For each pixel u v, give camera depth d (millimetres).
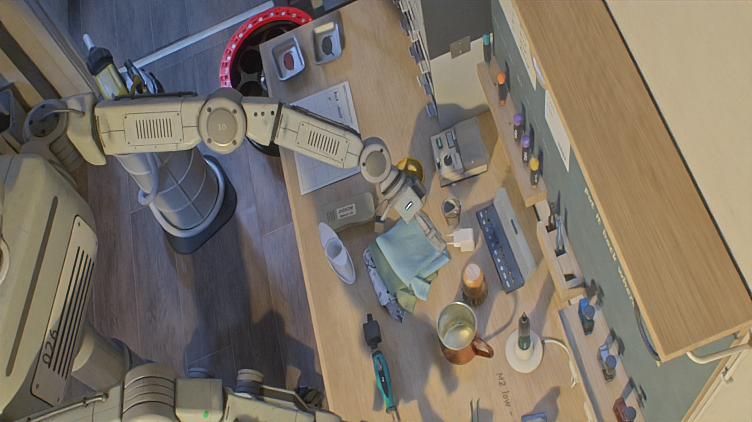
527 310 1558
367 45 1952
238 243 2852
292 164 1846
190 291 2810
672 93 740
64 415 1137
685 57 689
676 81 723
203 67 3274
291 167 1843
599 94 805
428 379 1543
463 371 1533
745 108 604
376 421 1530
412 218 1500
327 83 1929
